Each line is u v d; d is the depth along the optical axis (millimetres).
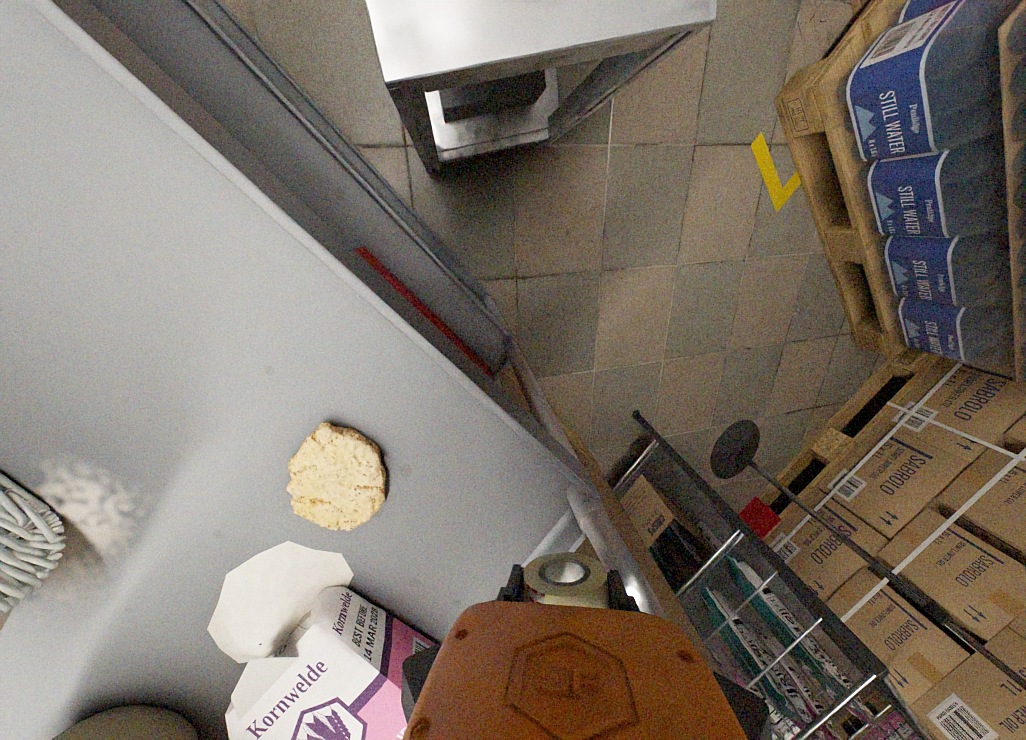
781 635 739
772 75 1021
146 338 165
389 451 216
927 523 1249
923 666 1105
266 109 410
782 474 1693
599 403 1300
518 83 671
